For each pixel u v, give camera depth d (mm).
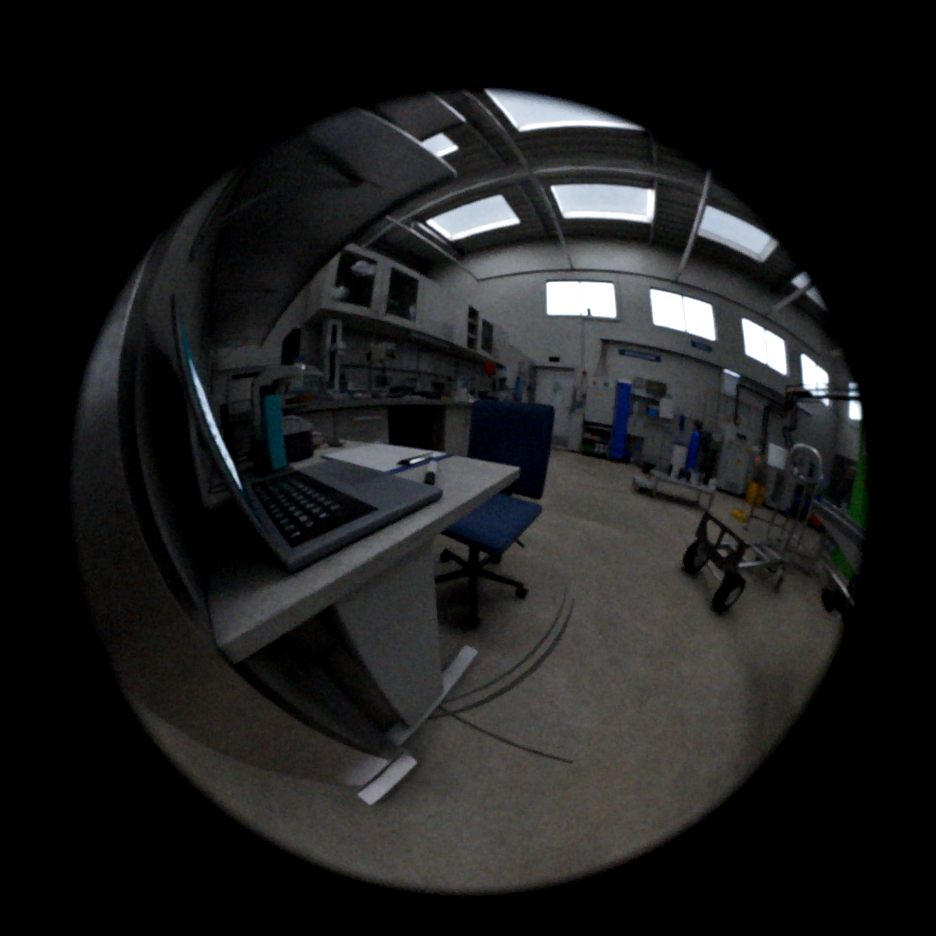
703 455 3560
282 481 324
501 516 855
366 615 249
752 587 714
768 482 2166
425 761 348
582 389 4846
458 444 2099
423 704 459
